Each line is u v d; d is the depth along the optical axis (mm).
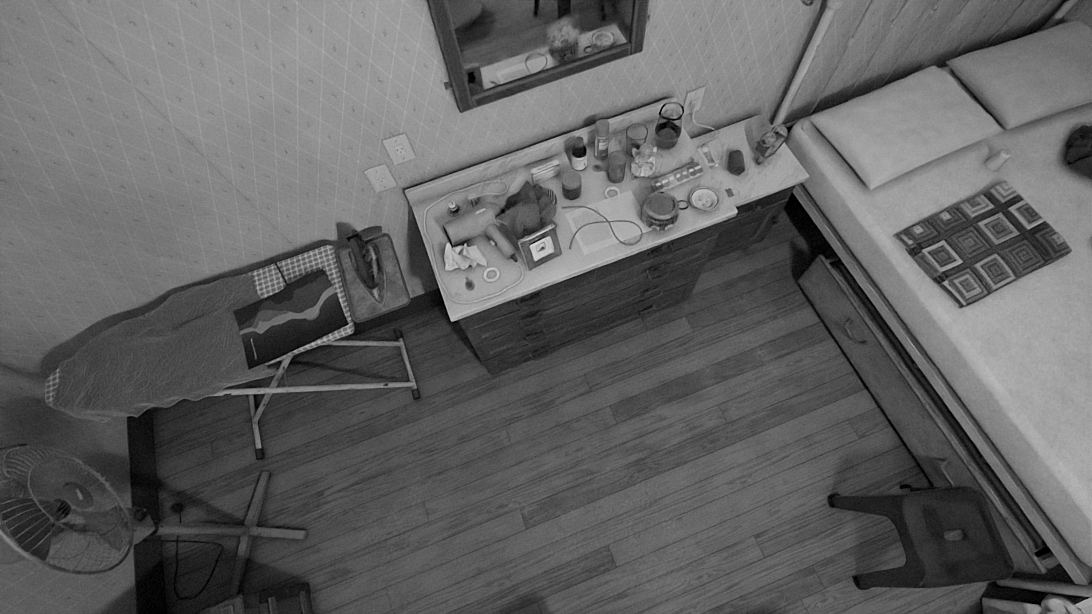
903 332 2044
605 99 1863
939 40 2215
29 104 1198
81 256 1624
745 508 2239
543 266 1776
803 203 2338
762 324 2561
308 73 1377
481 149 1854
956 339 1845
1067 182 2055
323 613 2188
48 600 1778
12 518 1264
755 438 2351
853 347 2345
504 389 2519
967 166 2113
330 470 2421
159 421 2571
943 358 1918
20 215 1430
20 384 1972
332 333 1729
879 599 2075
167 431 2548
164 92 1285
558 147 1928
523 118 1798
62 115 1245
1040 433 1695
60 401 1690
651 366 2515
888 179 2041
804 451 2315
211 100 1345
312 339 1725
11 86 1154
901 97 2108
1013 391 1753
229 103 1369
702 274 2690
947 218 1999
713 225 1873
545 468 2360
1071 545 1698
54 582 1820
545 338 2148
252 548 2309
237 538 2330
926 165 2128
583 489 2314
